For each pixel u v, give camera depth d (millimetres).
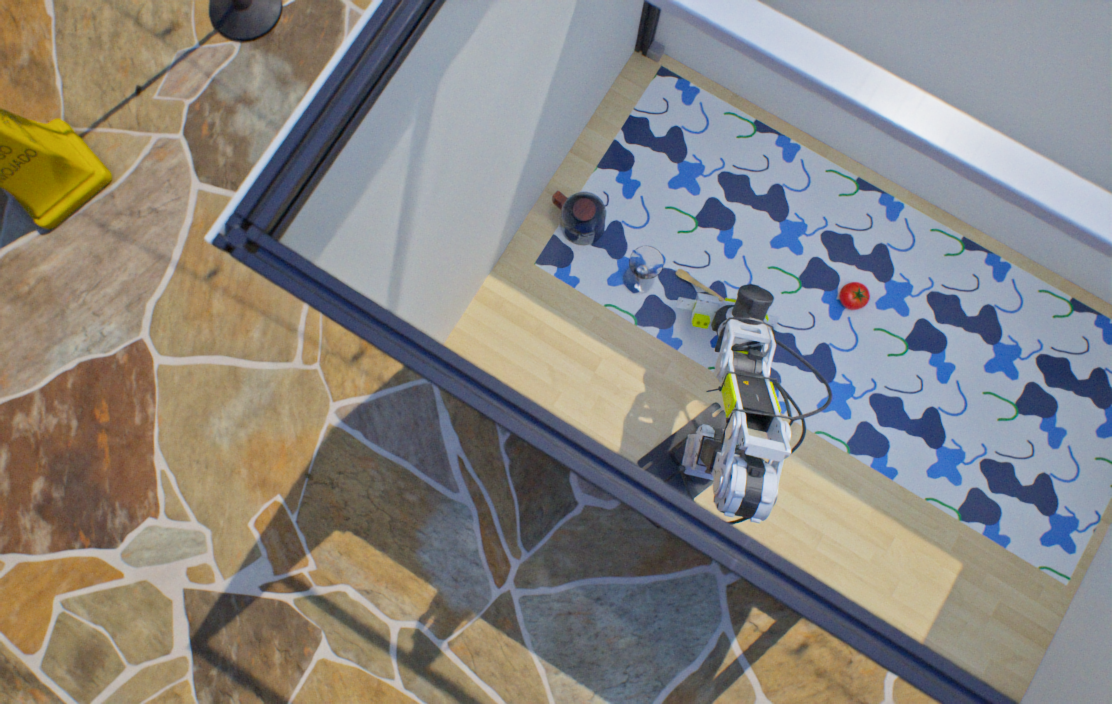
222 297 2223
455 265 1083
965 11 915
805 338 1300
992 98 1020
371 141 615
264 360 2193
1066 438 1267
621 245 1331
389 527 2115
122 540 2122
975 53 966
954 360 1290
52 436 2169
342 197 624
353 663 2063
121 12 2368
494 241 1223
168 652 2073
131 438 2164
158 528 2124
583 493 2121
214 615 2086
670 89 1374
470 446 2145
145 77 2334
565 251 1331
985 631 1224
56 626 2089
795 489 1263
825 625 442
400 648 2064
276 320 2210
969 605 1230
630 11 1185
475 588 2086
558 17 875
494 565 2094
